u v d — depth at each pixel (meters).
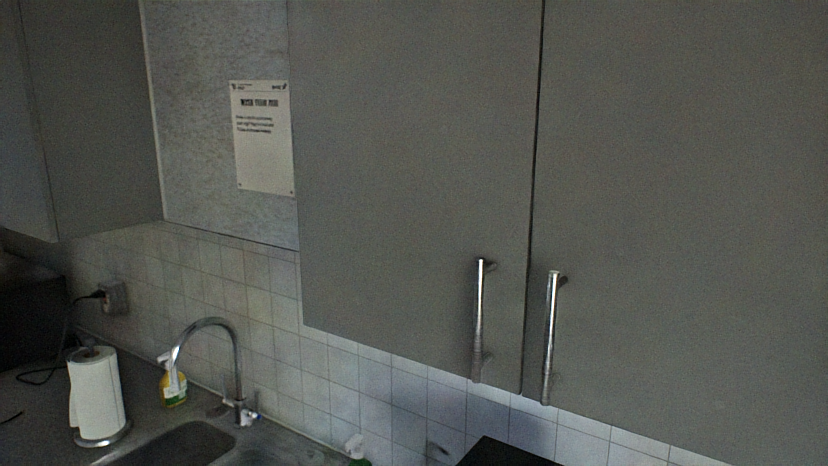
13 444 1.497
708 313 0.580
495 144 0.675
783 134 0.511
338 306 0.890
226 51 1.396
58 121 1.409
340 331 0.900
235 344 1.508
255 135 1.396
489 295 0.726
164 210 1.688
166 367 1.652
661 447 0.973
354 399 1.393
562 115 0.622
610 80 0.585
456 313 0.762
